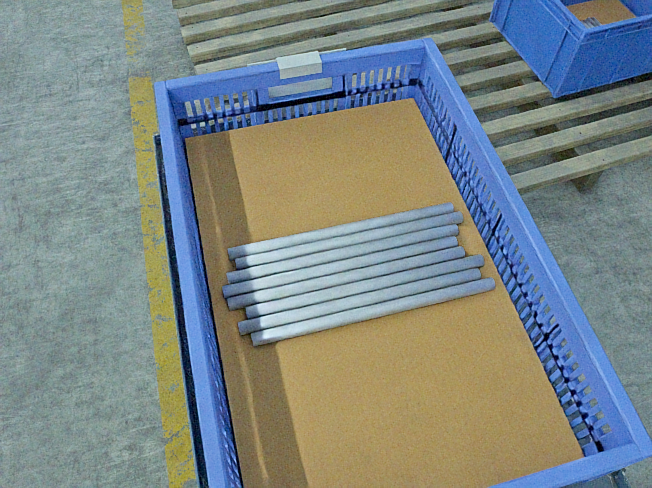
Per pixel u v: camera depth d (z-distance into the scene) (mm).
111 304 1409
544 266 596
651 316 1406
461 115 721
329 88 825
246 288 667
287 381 621
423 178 778
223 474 479
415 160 796
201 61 1761
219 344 644
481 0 1945
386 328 657
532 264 620
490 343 648
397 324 660
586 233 1541
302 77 780
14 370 1312
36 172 1637
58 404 1271
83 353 1338
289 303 656
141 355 1338
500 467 574
